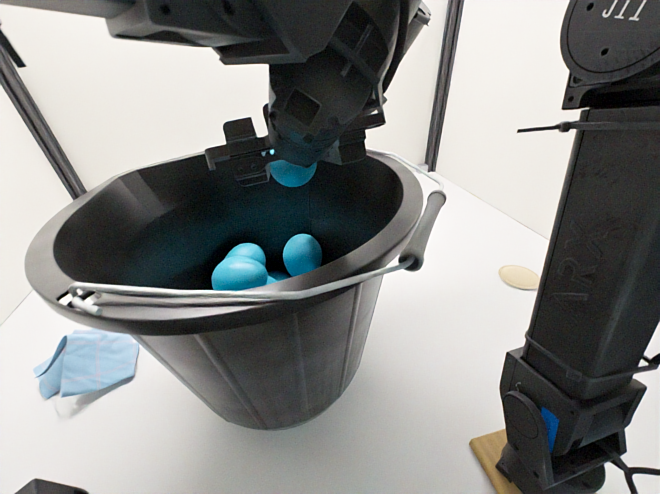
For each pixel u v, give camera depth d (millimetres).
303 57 119
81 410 378
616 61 126
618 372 187
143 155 772
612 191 151
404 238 187
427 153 947
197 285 416
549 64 546
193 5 96
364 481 296
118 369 410
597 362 181
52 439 350
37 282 172
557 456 236
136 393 392
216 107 748
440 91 826
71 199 764
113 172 779
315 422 346
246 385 232
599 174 155
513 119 643
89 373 393
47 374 399
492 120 700
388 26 149
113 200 308
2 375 430
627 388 199
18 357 455
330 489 292
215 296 145
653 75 126
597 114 150
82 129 710
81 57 637
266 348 198
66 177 740
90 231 267
